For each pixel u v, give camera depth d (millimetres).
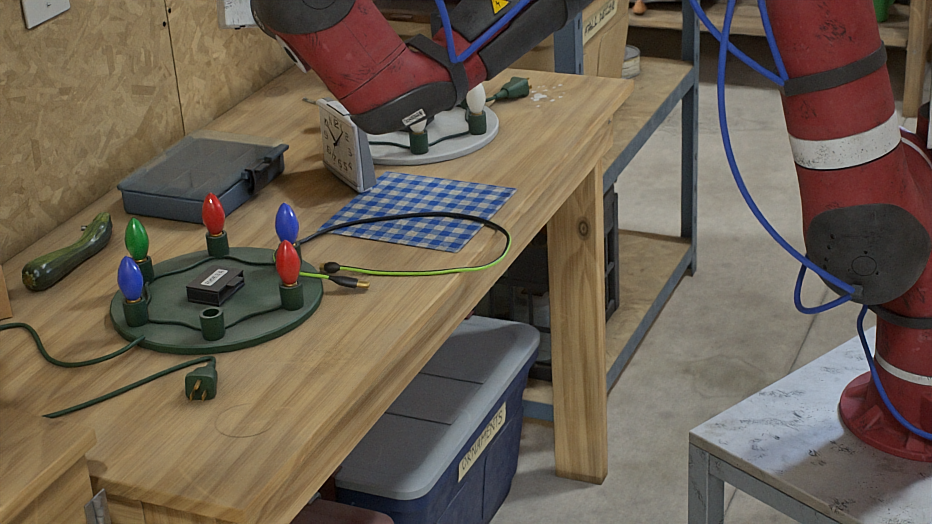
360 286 1867
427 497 2302
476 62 1494
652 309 3212
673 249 3434
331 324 1803
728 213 3769
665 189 3914
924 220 1561
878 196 1514
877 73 1481
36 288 1908
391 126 1490
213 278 1851
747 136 4193
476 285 2043
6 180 1985
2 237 1992
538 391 2933
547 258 2838
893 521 1689
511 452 2710
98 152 2156
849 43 1459
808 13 1448
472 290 2032
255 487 1516
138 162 2247
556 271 2622
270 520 1599
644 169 4033
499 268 2112
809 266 1525
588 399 2712
